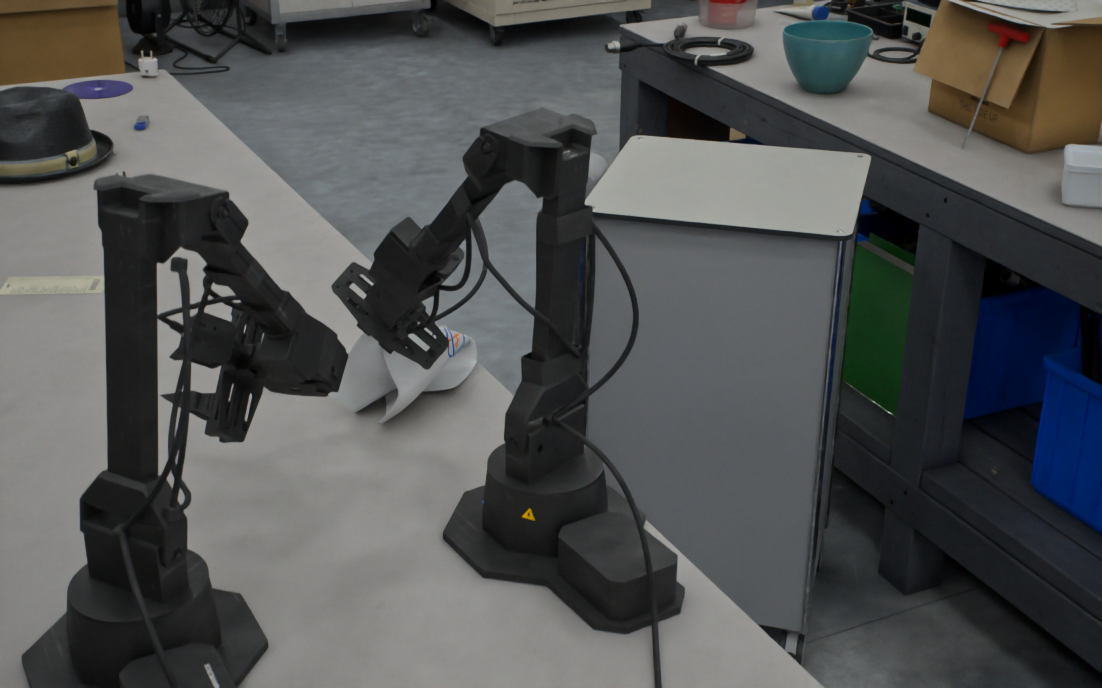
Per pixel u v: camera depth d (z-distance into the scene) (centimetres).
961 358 282.1
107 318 129.0
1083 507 271.4
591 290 148.8
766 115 315.6
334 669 139.2
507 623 145.6
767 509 266.9
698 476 267.8
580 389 155.0
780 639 277.0
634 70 365.1
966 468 290.4
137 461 131.5
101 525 135.2
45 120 260.8
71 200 252.0
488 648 142.0
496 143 140.1
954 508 282.3
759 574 273.0
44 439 178.3
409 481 169.7
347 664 139.8
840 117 298.0
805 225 244.4
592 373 264.8
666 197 256.3
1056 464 275.4
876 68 330.9
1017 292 298.1
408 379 181.5
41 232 238.6
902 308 299.6
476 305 430.5
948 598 301.5
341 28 726.5
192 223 125.9
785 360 253.9
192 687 128.4
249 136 571.9
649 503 272.9
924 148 280.1
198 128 288.8
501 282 143.9
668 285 253.8
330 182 525.5
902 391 290.0
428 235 154.3
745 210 250.7
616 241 253.0
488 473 156.0
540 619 146.2
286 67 661.5
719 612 147.5
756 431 261.0
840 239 240.5
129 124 290.4
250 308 144.5
